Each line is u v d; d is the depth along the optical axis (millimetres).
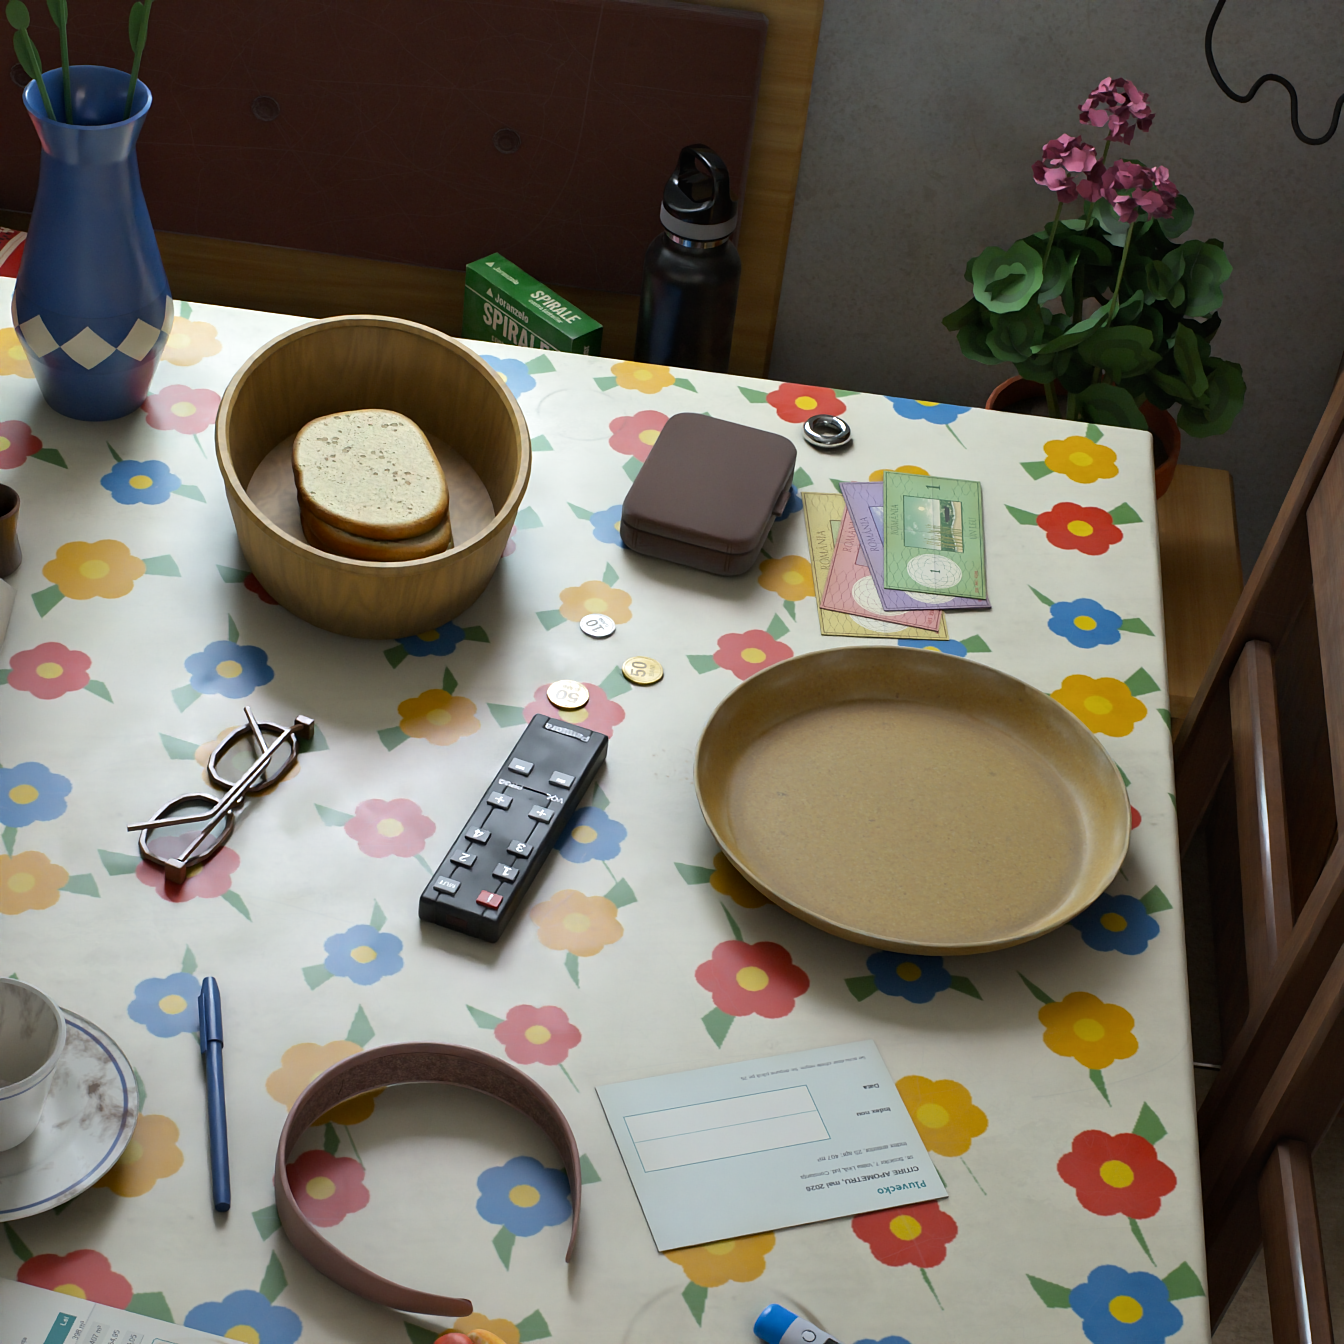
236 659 1699
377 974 1525
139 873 1561
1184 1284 1428
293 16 2287
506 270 2336
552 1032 1508
